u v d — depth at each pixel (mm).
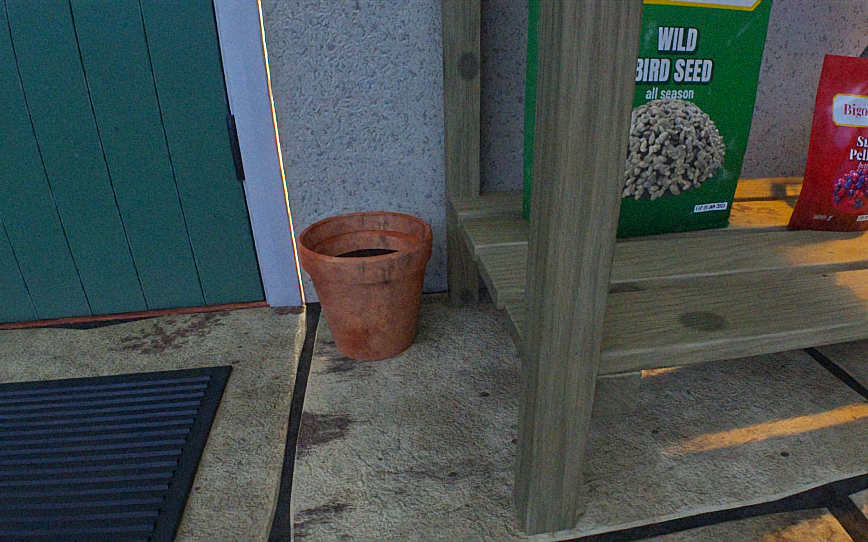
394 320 641
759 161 832
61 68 616
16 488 460
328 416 575
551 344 344
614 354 373
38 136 648
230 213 743
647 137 516
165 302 787
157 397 590
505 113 734
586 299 332
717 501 458
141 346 704
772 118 800
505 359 668
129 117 660
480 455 521
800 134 820
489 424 561
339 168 733
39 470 480
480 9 612
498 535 436
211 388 610
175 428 541
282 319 769
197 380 624
